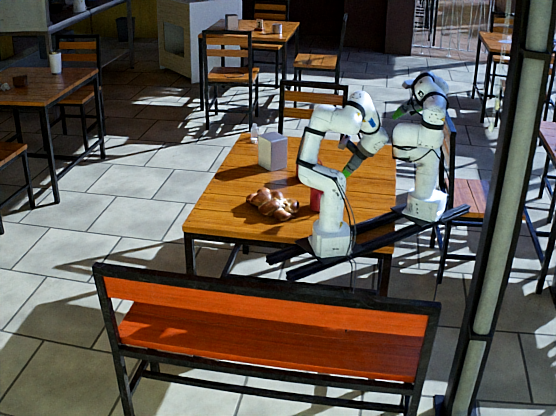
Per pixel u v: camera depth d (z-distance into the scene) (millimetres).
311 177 2044
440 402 2461
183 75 6785
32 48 8195
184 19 6267
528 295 3150
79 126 5338
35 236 3632
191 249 2383
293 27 5703
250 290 1858
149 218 3863
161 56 6921
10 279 3214
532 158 1829
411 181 4402
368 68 7164
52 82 4076
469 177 4484
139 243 3591
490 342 2165
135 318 2251
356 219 2398
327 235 2065
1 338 2768
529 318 2971
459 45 8540
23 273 3271
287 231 2308
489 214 1960
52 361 2650
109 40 8483
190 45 6305
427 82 2107
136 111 5690
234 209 2457
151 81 6579
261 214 2424
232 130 5253
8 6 4969
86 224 3779
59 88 3943
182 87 6372
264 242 2308
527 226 3518
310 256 3498
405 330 1845
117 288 1973
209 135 5144
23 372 2571
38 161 4648
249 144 3067
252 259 3462
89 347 2752
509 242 1905
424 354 1875
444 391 2530
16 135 4684
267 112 5678
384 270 2269
